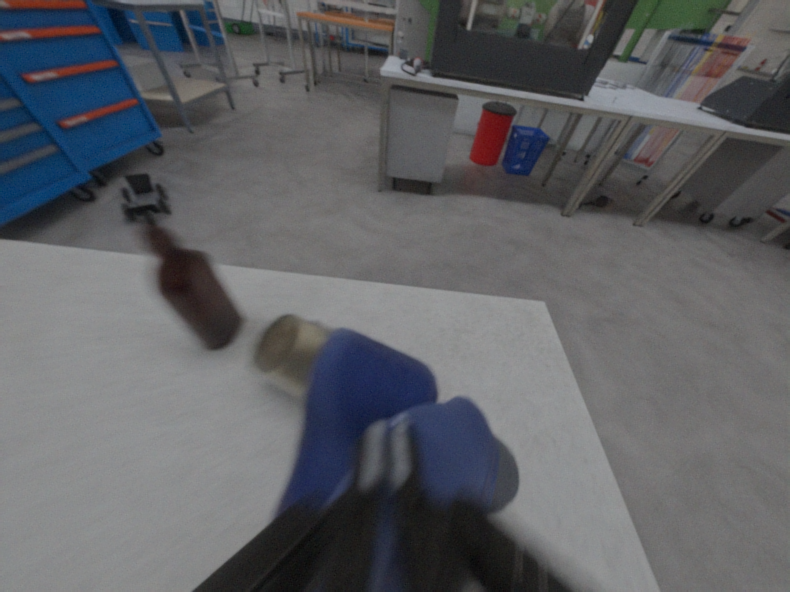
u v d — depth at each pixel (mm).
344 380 242
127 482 234
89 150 1595
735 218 2400
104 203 1604
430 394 247
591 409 1094
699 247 2107
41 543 205
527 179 2608
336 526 80
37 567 197
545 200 2344
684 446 1037
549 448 295
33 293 347
